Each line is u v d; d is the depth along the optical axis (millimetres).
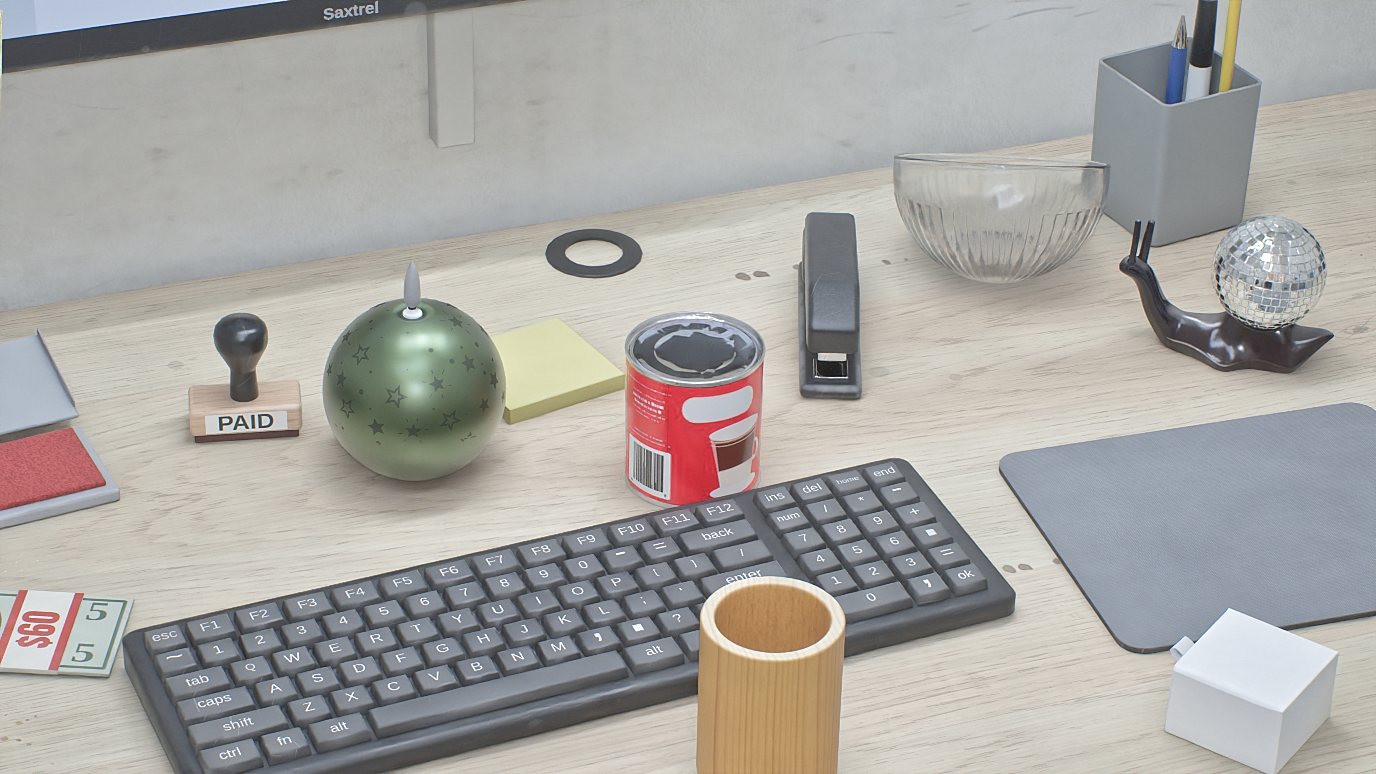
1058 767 1571
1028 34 2106
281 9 1782
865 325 1926
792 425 1830
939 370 1884
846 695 1617
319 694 1580
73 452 1772
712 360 1737
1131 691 1624
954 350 1903
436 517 1745
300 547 1718
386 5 1803
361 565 1705
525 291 1953
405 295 1731
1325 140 2142
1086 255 2004
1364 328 1934
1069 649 1653
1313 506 1762
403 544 1723
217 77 1914
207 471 1779
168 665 1588
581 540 1685
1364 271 1993
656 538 1694
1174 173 1987
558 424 1827
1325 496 1771
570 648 1611
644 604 1643
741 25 2025
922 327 1925
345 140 1966
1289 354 1880
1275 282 1840
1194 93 2025
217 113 1926
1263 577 1704
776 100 2063
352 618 1624
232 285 1953
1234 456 1804
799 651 1489
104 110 1899
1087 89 2146
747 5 2019
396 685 1582
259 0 1773
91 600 1667
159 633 1608
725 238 2014
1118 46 2137
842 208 2050
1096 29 2123
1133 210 2016
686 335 1759
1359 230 2037
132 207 1938
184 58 1901
